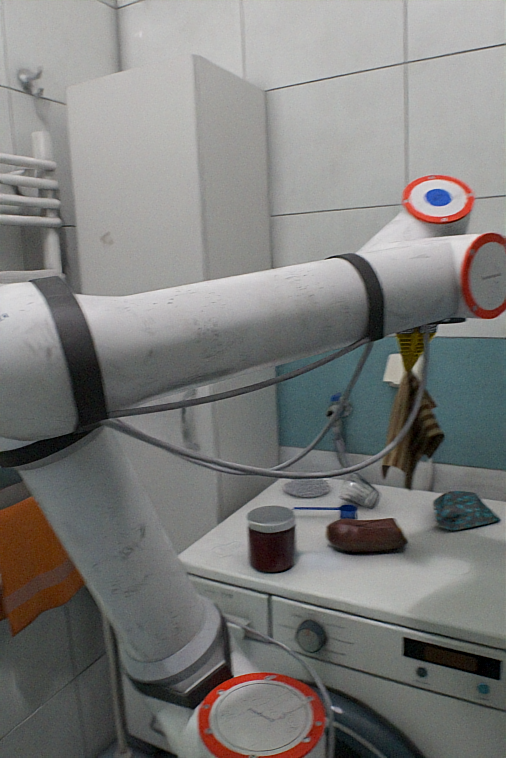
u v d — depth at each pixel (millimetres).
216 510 1298
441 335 1305
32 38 1317
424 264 499
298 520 1215
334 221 1374
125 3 1535
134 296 395
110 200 1280
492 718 832
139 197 1241
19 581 1248
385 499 1303
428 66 1212
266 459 1500
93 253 1331
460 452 1333
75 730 1557
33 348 354
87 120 1270
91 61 1486
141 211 1245
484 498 1325
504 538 1088
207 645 583
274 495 1358
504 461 1289
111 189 1273
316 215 1393
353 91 1296
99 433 508
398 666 886
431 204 641
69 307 365
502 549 1047
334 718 916
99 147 1268
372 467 1445
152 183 1218
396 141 1273
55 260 1325
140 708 1552
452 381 1312
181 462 1320
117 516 521
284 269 452
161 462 1349
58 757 1504
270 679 562
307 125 1362
